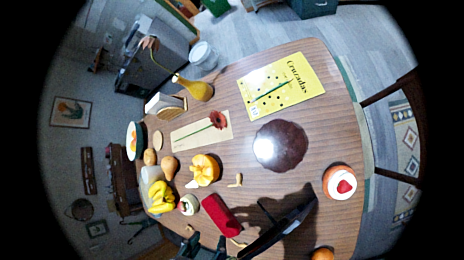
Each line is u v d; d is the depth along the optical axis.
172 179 0.447
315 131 0.229
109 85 1.442
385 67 0.458
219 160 0.341
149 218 1.620
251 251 0.138
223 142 0.337
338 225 0.175
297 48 0.247
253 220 0.280
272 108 0.272
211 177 0.298
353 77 0.648
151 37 0.142
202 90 0.320
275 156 0.222
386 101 0.491
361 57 0.583
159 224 1.833
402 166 0.377
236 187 0.311
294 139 0.207
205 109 0.376
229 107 0.334
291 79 0.247
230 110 0.332
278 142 0.221
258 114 0.288
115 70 1.493
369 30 0.475
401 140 0.403
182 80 0.268
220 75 0.357
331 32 0.702
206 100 0.362
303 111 0.243
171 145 0.455
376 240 0.373
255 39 1.093
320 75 0.223
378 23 0.385
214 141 0.351
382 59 0.462
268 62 0.286
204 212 0.361
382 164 0.502
